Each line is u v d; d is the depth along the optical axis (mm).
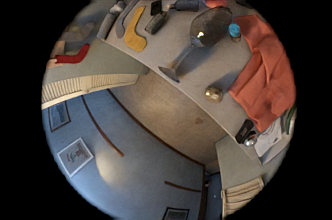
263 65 59
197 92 192
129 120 1541
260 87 83
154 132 1642
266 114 90
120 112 1526
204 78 172
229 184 323
